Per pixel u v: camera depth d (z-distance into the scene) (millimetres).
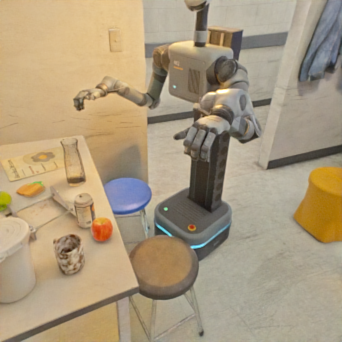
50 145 1629
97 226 1014
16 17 1532
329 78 2561
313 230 2104
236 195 2496
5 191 1282
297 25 2251
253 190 2562
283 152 2819
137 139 2117
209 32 1450
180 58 1390
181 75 1423
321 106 2697
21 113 1745
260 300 1699
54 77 1714
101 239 1027
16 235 787
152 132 3509
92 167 1451
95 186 1319
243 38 3622
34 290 893
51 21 1588
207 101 818
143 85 1934
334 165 2937
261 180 2694
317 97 2621
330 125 2876
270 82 4142
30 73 1663
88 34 1675
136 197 1705
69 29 1632
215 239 1884
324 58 2200
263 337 1541
